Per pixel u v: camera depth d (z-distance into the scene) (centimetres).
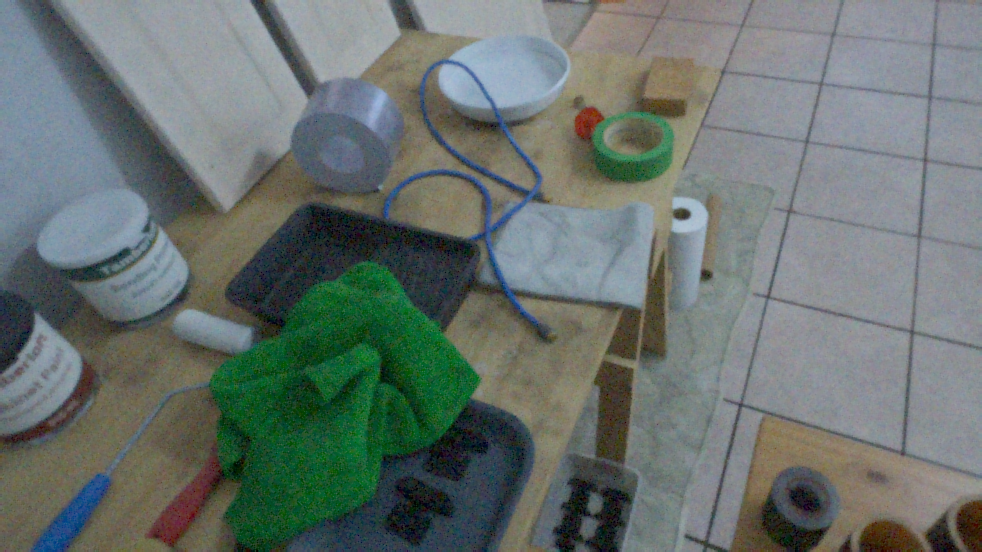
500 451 61.8
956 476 53.7
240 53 89.8
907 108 202.3
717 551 123.3
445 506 58.5
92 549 60.4
